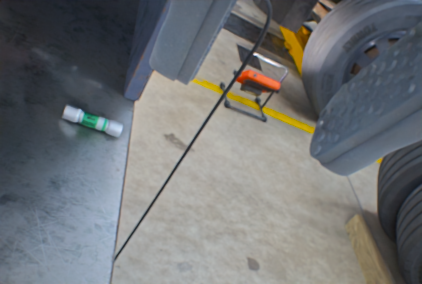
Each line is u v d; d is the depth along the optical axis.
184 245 1.541
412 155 1.841
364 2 2.455
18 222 0.290
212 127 2.217
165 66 0.102
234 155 2.132
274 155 2.334
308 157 2.520
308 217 2.070
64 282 0.276
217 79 2.653
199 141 2.065
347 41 2.513
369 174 2.782
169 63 0.100
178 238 1.550
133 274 1.347
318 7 3.106
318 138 0.114
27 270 0.269
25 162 0.329
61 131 0.373
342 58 2.592
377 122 0.090
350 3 2.528
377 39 2.546
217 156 2.051
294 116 2.840
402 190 1.907
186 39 0.091
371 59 2.603
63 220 0.309
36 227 0.294
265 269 1.662
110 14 0.580
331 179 2.468
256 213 1.886
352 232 2.114
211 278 1.494
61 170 0.341
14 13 0.466
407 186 1.879
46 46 0.452
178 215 1.634
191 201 1.728
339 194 2.388
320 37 2.612
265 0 0.600
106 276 0.294
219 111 2.376
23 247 0.279
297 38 3.762
